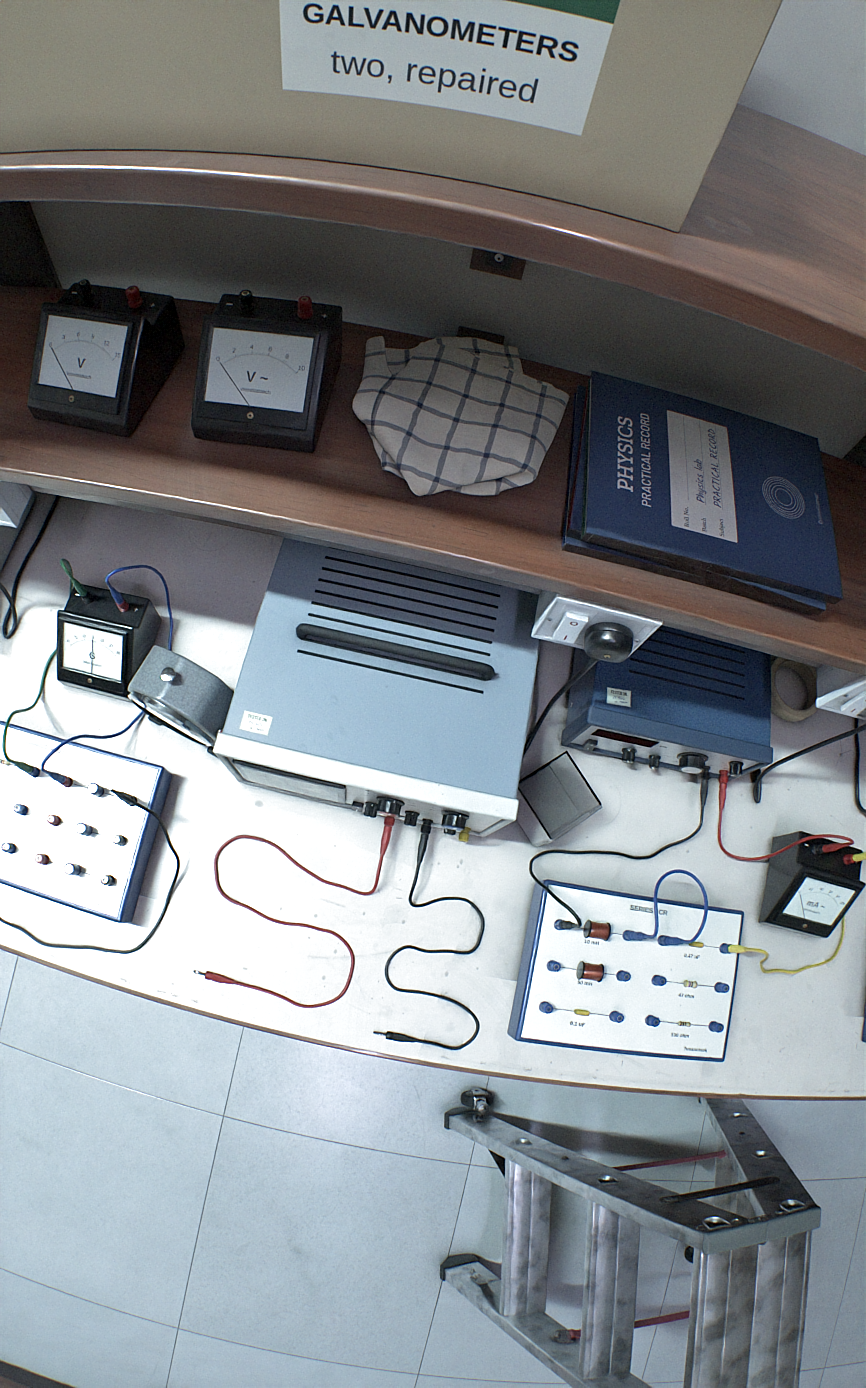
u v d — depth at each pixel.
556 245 0.261
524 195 0.261
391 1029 0.718
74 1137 1.301
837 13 0.277
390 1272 1.252
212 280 0.624
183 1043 1.413
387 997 0.731
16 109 0.234
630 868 0.804
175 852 0.737
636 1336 1.206
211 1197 1.286
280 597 0.715
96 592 0.798
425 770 0.663
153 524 0.918
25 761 0.738
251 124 0.244
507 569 0.536
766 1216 0.720
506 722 0.687
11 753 0.740
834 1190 1.353
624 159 0.234
